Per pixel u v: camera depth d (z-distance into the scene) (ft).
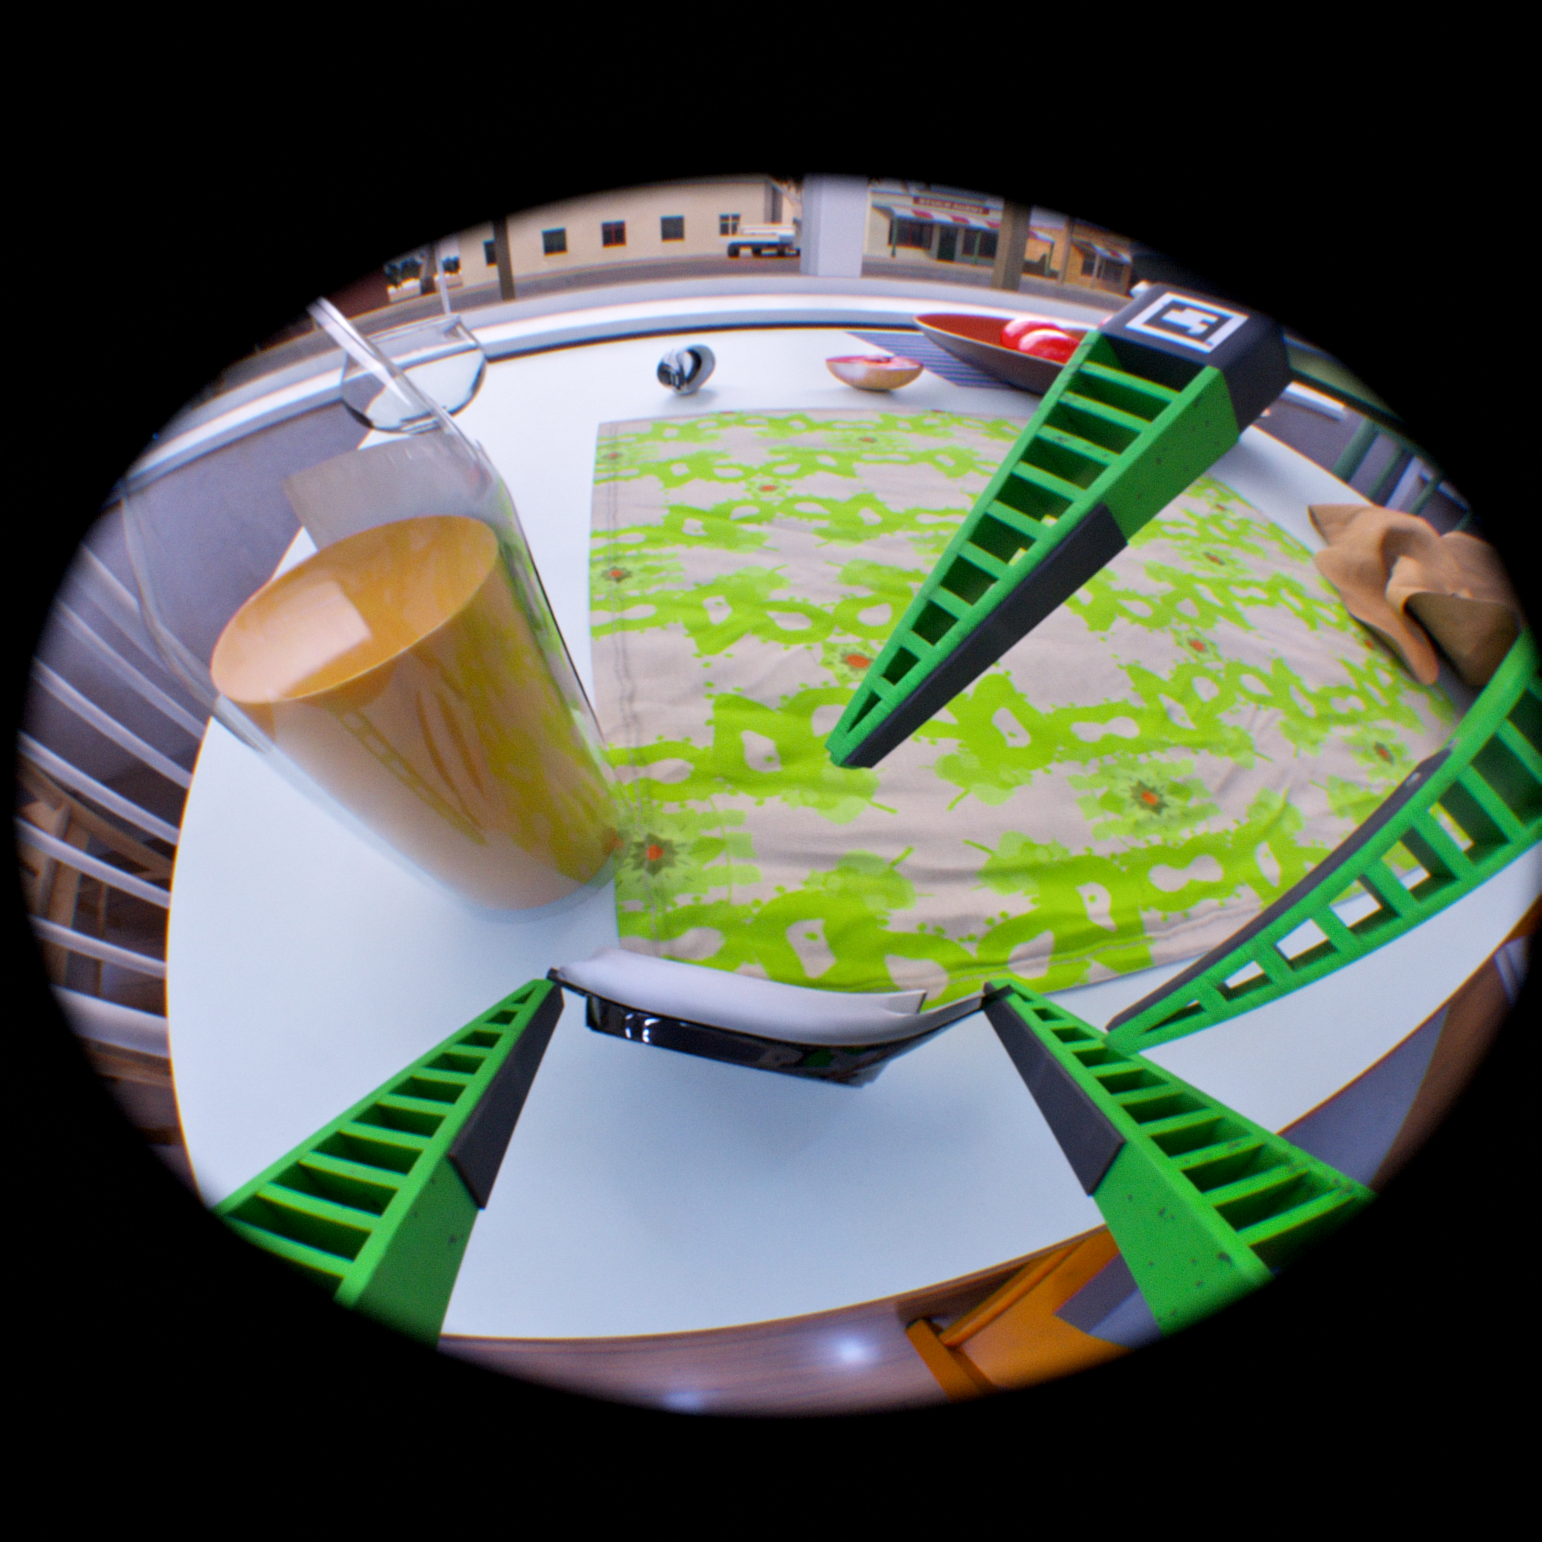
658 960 0.300
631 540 0.709
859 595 0.649
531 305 1.626
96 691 1.930
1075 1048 0.287
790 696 0.563
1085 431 0.260
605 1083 0.375
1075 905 0.453
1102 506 0.236
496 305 1.596
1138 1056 0.269
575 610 0.635
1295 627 0.681
